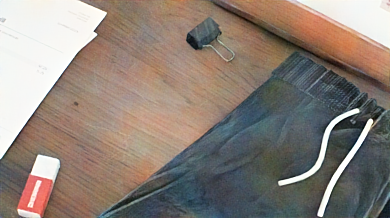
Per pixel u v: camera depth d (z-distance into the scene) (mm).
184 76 893
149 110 864
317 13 892
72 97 853
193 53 911
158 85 881
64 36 885
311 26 909
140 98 869
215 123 872
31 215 771
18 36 874
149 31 914
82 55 881
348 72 939
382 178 832
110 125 846
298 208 797
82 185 806
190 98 881
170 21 926
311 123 844
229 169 803
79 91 858
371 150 843
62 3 906
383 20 893
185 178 791
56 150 819
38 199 776
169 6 936
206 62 908
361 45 896
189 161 806
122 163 827
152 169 831
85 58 880
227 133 836
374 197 822
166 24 923
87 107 851
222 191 789
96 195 804
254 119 848
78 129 836
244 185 797
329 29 899
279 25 931
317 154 825
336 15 909
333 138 838
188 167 800
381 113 871
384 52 889
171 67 896
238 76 907
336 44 913
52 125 832
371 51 896
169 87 883
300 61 893
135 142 842
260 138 829
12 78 846
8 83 842
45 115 836
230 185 794
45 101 844
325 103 860
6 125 818
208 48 918
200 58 909
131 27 912
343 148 835
